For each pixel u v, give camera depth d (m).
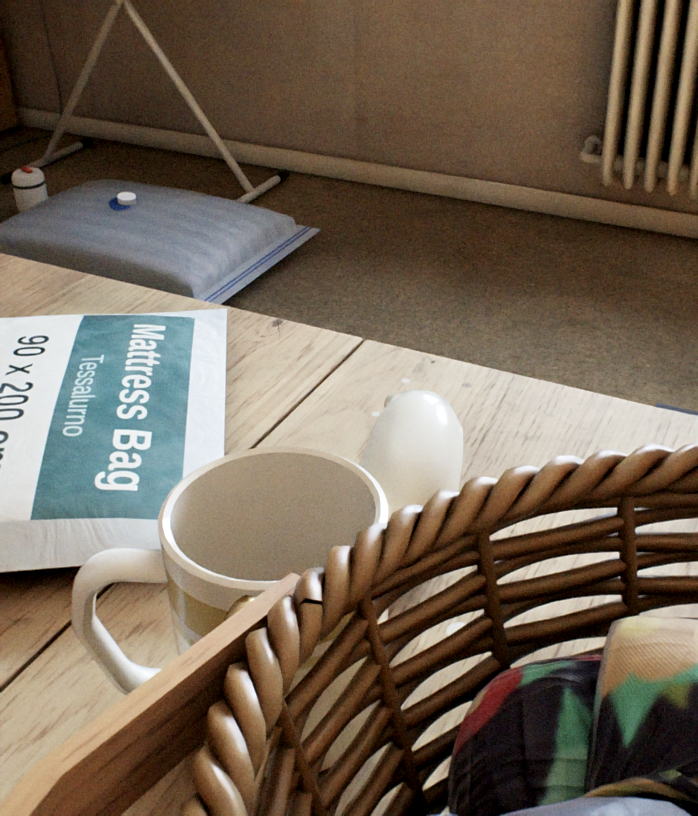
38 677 0.437
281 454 0.401
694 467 0.302
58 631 0.461
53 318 0.647
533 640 0.305
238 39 2.883
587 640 0.448
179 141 3.133
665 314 2.222
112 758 0.211
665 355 2.078
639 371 2.029
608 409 0.598
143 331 0.631
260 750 0.219
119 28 3.053
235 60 2.920
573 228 2.612
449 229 2.624
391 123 2.787
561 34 2.467
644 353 2.087
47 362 0.594
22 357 0.599
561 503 0.292
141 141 3.201
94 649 0.376
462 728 0.271
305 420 0.596
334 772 0.264
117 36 3.070
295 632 0.242
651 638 0.253
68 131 3.321
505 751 0.256
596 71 2.470
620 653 0.254
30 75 3.299
